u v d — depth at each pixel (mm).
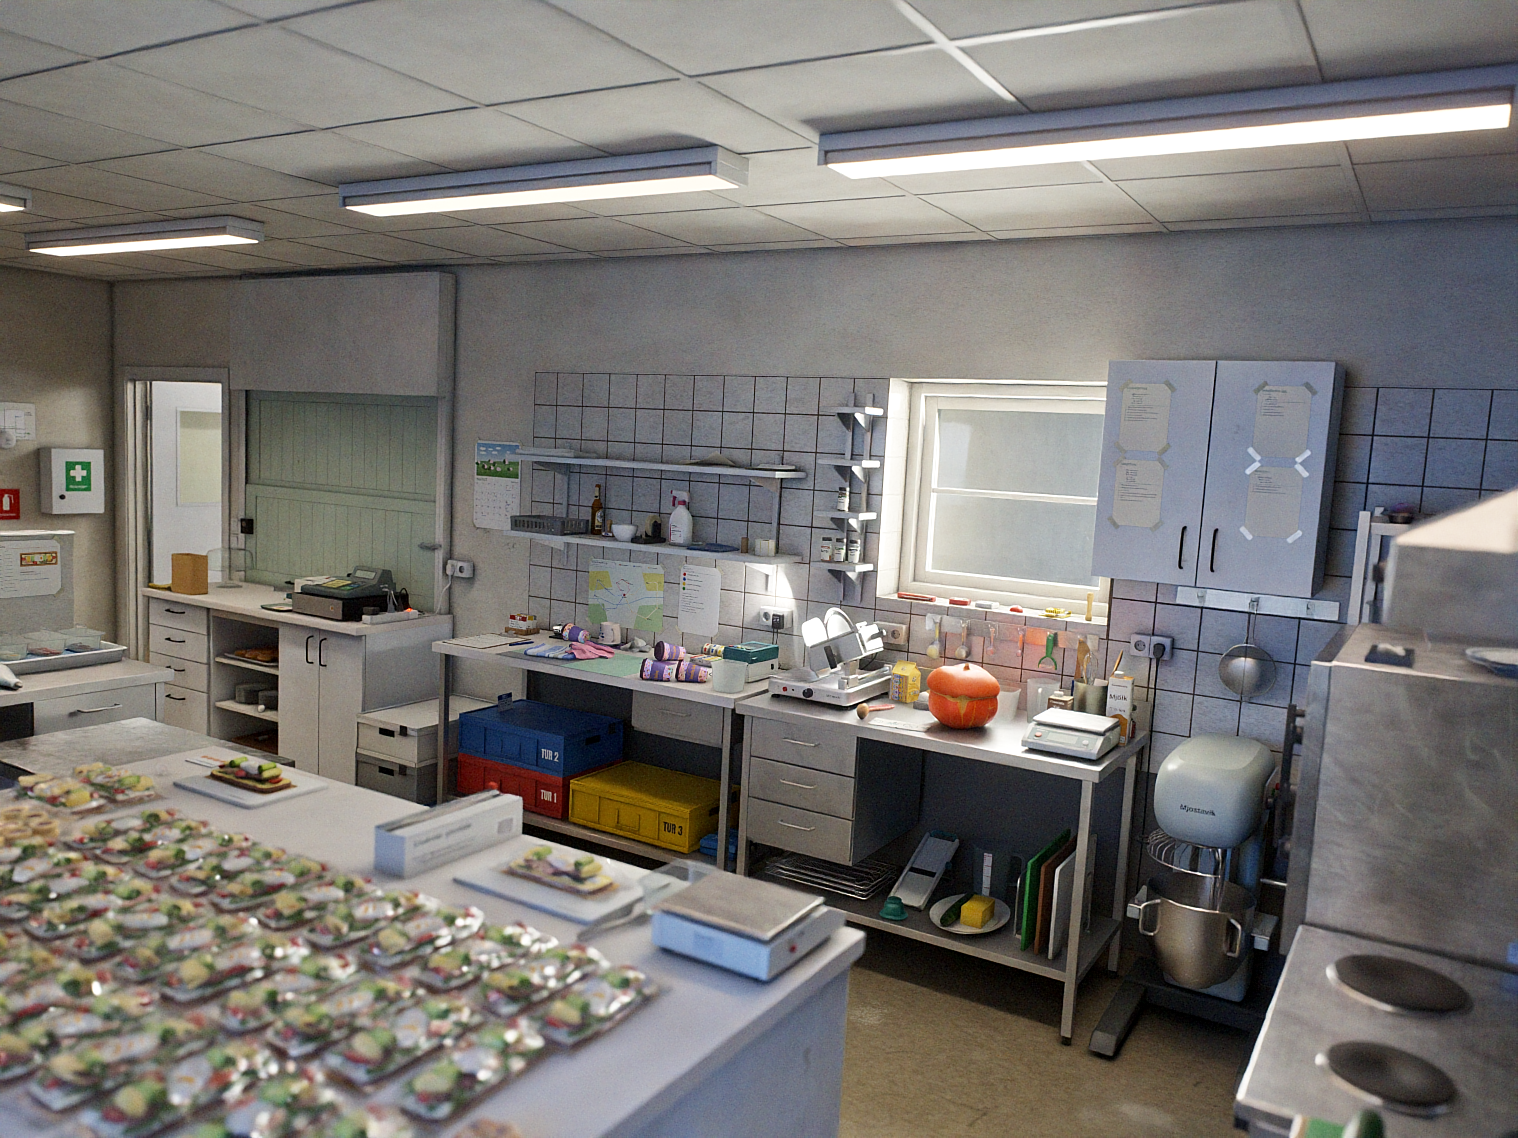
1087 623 4126
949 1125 3161
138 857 2312
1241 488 3519
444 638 5718
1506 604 1510
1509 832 2227
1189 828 3382
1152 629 4010
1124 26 2081
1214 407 3543
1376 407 3611
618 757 5112
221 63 2582
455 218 4322
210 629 5904
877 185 3430
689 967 1991
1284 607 3781
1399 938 2337
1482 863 2253
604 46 2335
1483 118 2252
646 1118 1592
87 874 2149
